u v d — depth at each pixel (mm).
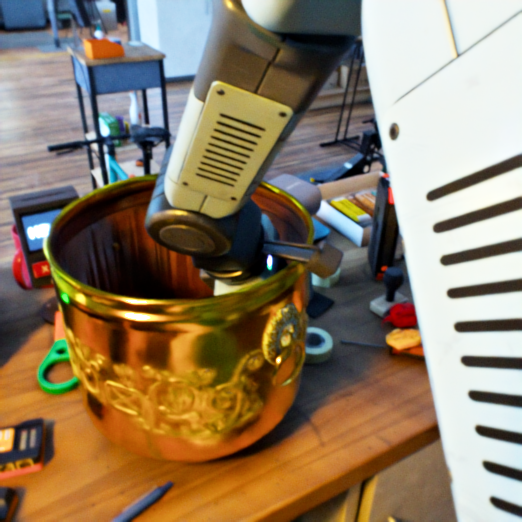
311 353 713
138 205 650
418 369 717
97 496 550
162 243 419
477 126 98
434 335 116
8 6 8054
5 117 4626
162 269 713
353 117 4775
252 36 220
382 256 862
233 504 545
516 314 94
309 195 755
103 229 627
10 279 883
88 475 571
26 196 703
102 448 601
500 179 94
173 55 5569
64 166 3708
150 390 475
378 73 125
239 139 290
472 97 98
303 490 560
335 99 5037
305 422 637
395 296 825
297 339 542
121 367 469
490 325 100
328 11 192
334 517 706
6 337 759
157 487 553
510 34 89
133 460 588
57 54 6901
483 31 95
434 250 113
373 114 4862
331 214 1045
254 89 253
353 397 672
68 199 704
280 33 217
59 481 564
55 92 5339
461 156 102
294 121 272
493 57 92
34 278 732
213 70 248
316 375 704
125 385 480
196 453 523
